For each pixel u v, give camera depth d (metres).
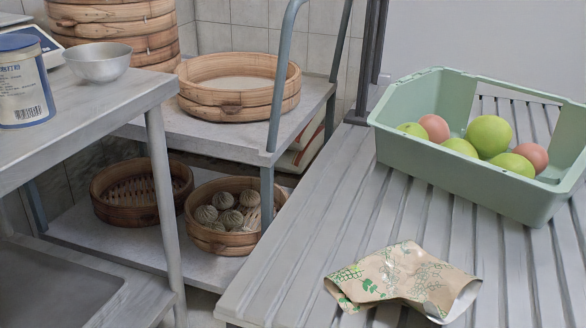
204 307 1.461
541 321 0.521
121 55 0.963
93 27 1.199
